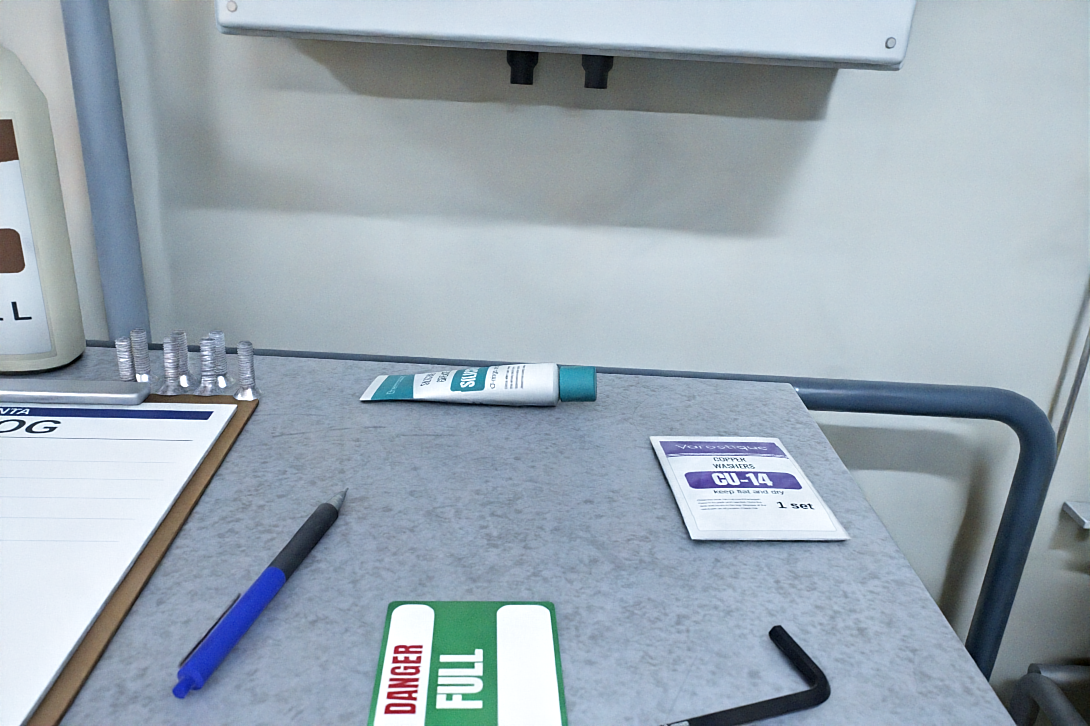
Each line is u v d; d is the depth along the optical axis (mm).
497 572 381
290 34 514
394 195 667
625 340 710
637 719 303
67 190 669
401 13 497
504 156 655
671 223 673
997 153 650
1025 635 817
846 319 701
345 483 447
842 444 743
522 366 543
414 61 630
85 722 289
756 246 679
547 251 682
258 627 338
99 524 389
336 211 672
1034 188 660
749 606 367
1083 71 628
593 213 671
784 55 505
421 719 296
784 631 344
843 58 505
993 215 668
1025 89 633
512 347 713
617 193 665
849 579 390
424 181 663
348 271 690
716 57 516
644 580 381
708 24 497
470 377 542
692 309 699
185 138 653
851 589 383
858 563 402
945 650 347
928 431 738
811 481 476
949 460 748
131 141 654
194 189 667
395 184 664
